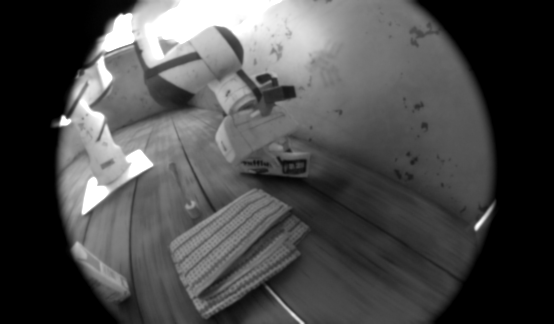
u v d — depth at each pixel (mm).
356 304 109
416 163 241
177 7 144
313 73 358
